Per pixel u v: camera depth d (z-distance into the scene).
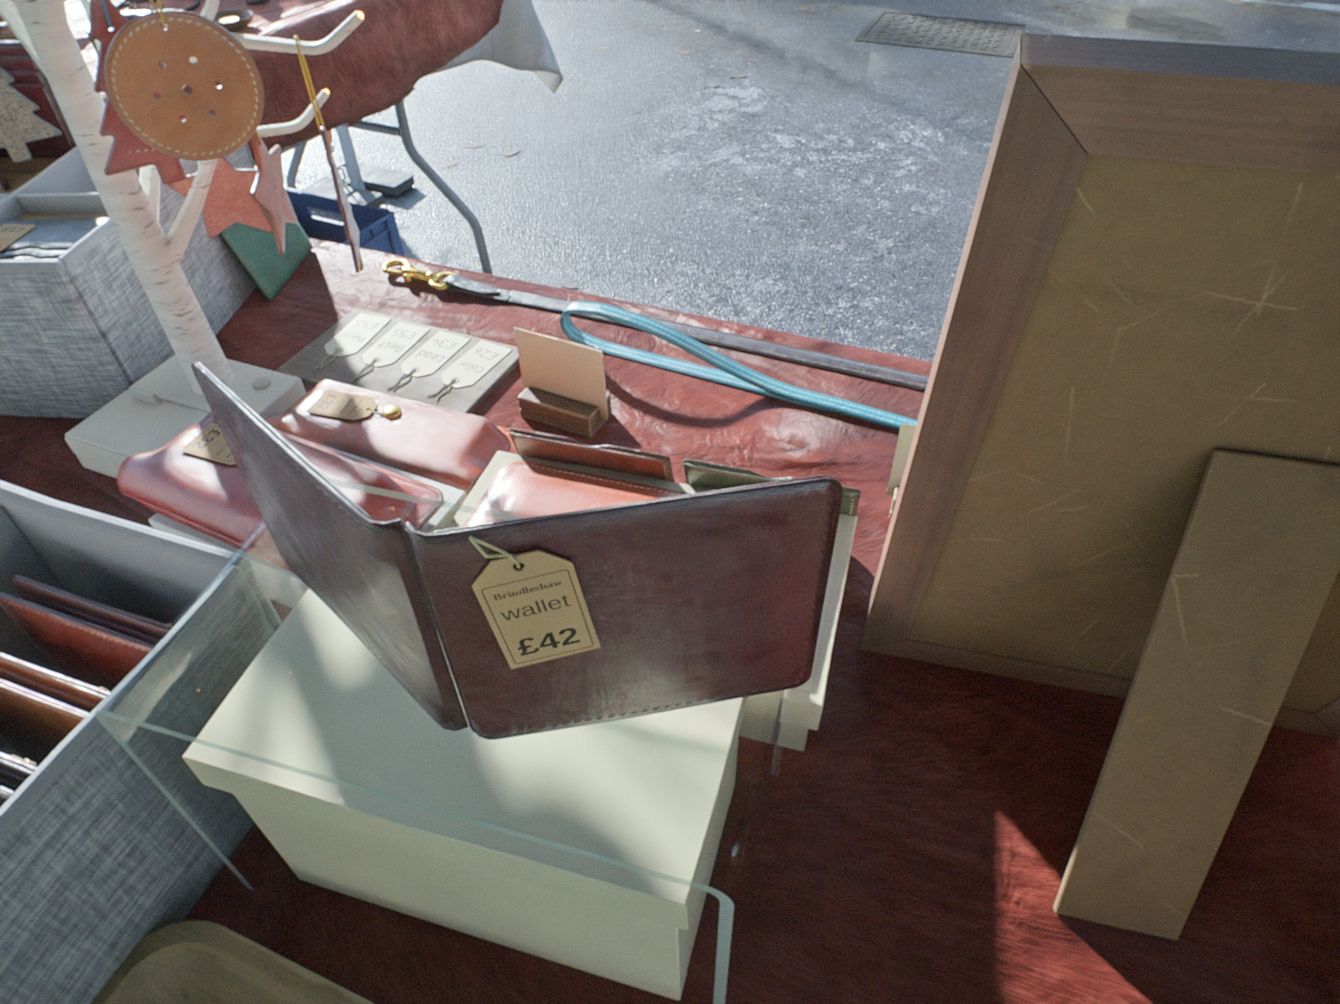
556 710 0.262
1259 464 0.282
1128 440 0.294
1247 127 0.199
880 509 0.550
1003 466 0.320
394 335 0.698
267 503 0.277
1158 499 0.314
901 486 0.359
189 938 0.351
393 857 0.326
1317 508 0.283
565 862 0.276
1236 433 0.279
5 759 0.325
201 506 0.455
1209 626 0.306
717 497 0.212
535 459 0.519
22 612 0.387
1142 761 0.332
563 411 0.604
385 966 0.360
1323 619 0.350
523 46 1.859
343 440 0.553
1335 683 0.387
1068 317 0.257
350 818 0.297
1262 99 0.193
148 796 0.337
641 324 0.646
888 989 0.350
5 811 0.280
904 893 0.377
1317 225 0.215
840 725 0.438
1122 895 0.357
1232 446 0.284
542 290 0.749
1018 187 0.226
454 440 0.550
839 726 0.438
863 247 2.338
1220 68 0.193
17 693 0.347
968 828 0.398
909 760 0.423
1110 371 0.271
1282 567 0.292
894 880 0.381
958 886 0.379
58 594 0.385
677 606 0.236
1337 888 0.373
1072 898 0.363
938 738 0.432
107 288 0.588
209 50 0.376
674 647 0.249
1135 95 0.199
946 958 0.357
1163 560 0.344
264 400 0.597
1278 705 0.311
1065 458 0.309
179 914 0.370
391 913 0.376
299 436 0.560
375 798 0.293
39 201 0.656
